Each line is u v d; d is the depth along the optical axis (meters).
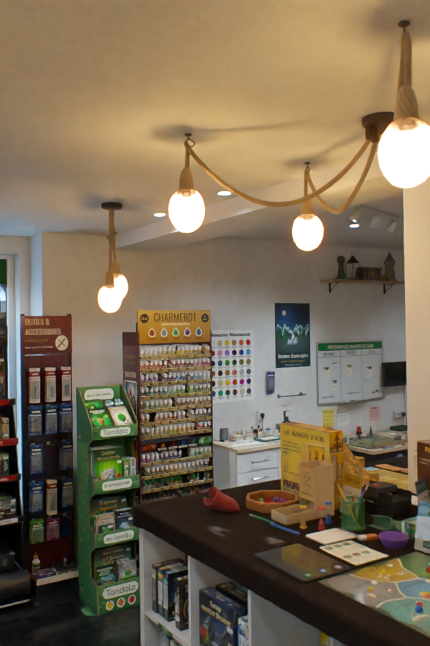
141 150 2.537
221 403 5.432
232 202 3.518
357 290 6.333
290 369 5.850
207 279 5.376
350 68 1.753
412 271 2.617
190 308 5.281
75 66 1.712
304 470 2.332
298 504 2.352
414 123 1.430
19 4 1.379
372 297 6.447
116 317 4.918
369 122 2.146
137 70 1.745
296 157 2.678
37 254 4.689
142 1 1.375
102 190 3.263
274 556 1.898
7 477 4.260
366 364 6.368
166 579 2.372
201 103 2.012
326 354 6.078
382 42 1.593
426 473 2.309
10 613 4.104
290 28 1.511
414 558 1.883
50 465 4.462
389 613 1.527
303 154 2.633
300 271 5.935
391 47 1.623
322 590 1.671
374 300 6.462
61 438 4.508
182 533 2.174
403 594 1.633
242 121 2.196
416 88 1.909
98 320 4.837
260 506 2.376
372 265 6.455
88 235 4.805
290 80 1.834
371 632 1.449
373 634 1.443
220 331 5.436
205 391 4.633
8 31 1.503
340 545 2.006
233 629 2.009
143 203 3.622
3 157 2.606
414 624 1.468
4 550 4.263
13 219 4.079
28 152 2.539
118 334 4.925
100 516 4.128
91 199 3.486
